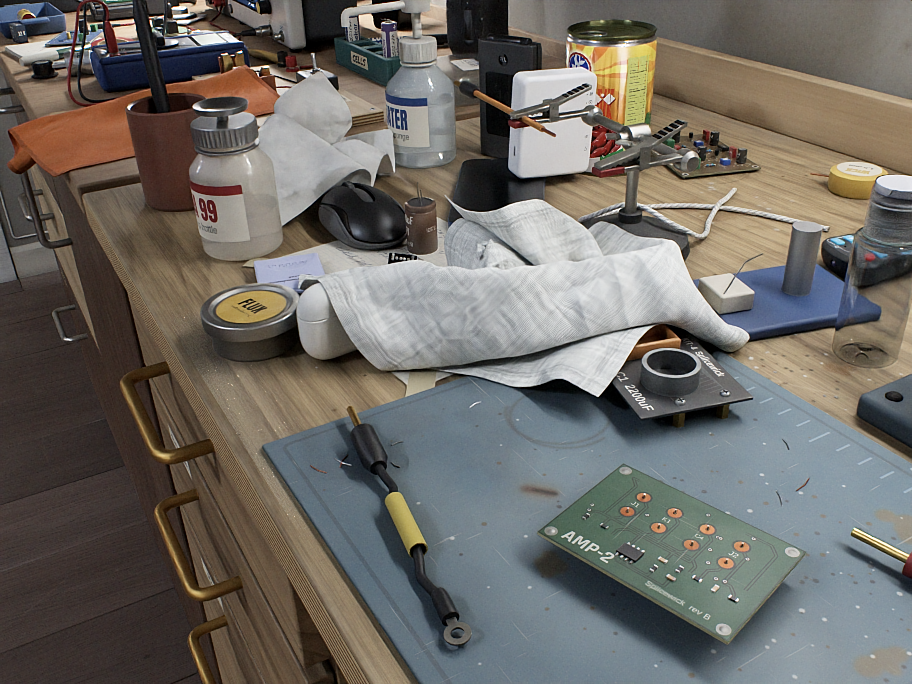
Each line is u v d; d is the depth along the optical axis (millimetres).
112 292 937
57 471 1758
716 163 771
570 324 480
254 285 549
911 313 542
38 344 2199
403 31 1322
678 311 477
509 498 402
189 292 599
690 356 457
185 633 1392
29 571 1521
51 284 2492
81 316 1549
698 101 928
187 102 738
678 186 738
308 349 504
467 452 433
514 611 345
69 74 1000
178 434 773
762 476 410
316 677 547
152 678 1320
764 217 676
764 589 333
